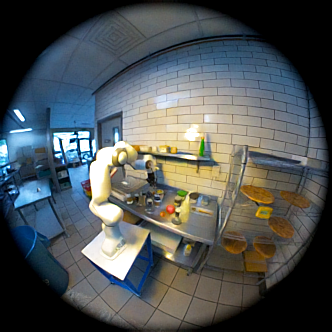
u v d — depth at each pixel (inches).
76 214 66.05
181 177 47.56
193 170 43.75
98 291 19.43
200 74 31.19
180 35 22.08
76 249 36.81
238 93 26.57
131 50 30.94
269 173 27.01
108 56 31.89
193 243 39.59
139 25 16.42
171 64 35.31
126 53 32.44
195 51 27.87
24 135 94.50
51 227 37.49
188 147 42.56
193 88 34.66
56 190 96.84
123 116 58.19
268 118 23.20
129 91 51.48
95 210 18.12
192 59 30.09
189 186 46.43
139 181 56.49
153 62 39.02
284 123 19.79
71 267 25.29
